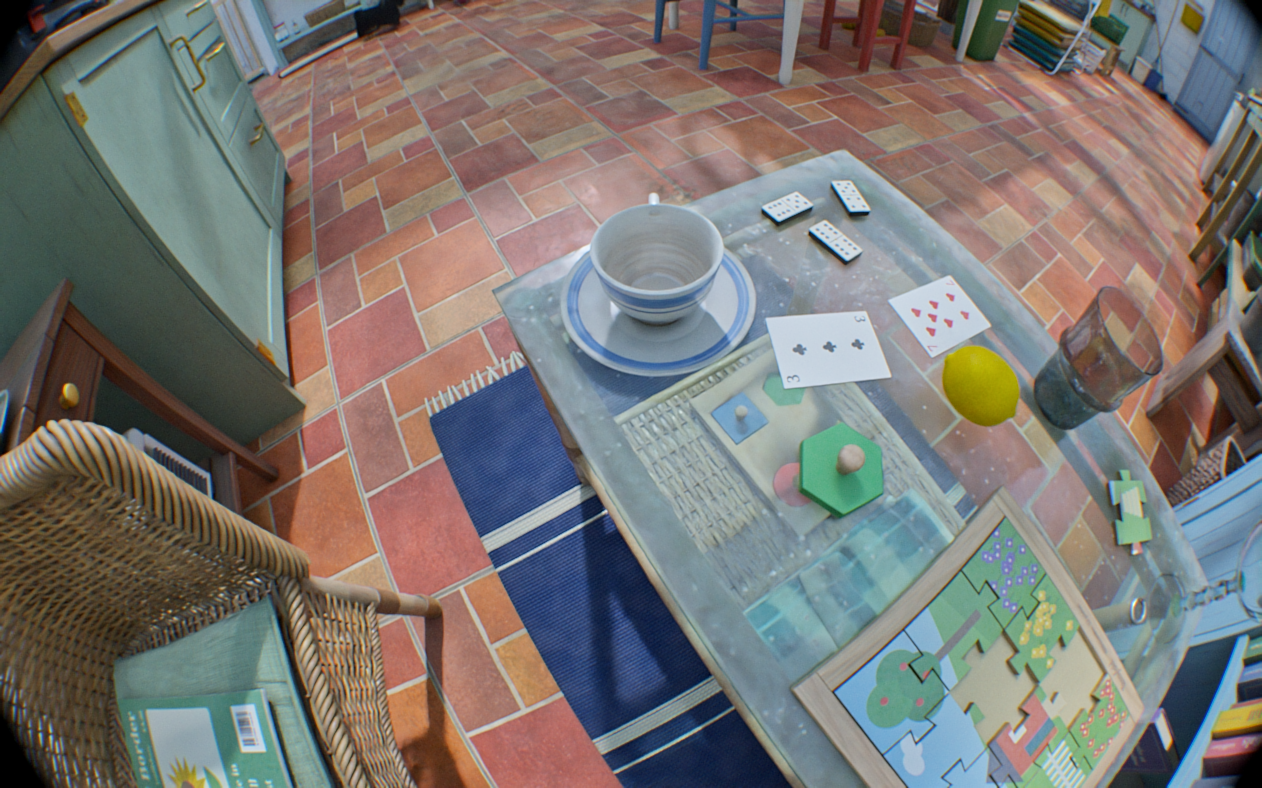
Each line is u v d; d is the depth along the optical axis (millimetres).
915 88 1495
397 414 862
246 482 795
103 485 189
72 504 175
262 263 871
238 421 784
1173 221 1182
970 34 1584
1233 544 295
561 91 1460
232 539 289
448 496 779
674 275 380
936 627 242
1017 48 2029
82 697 198
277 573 345
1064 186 1208
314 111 1682
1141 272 1003
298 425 860
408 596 598
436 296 1004
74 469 154
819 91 1426
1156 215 1188
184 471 554
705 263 355
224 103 802
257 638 290
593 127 1312
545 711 603
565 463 796
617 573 703
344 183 1291
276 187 1102
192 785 186
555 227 1089
